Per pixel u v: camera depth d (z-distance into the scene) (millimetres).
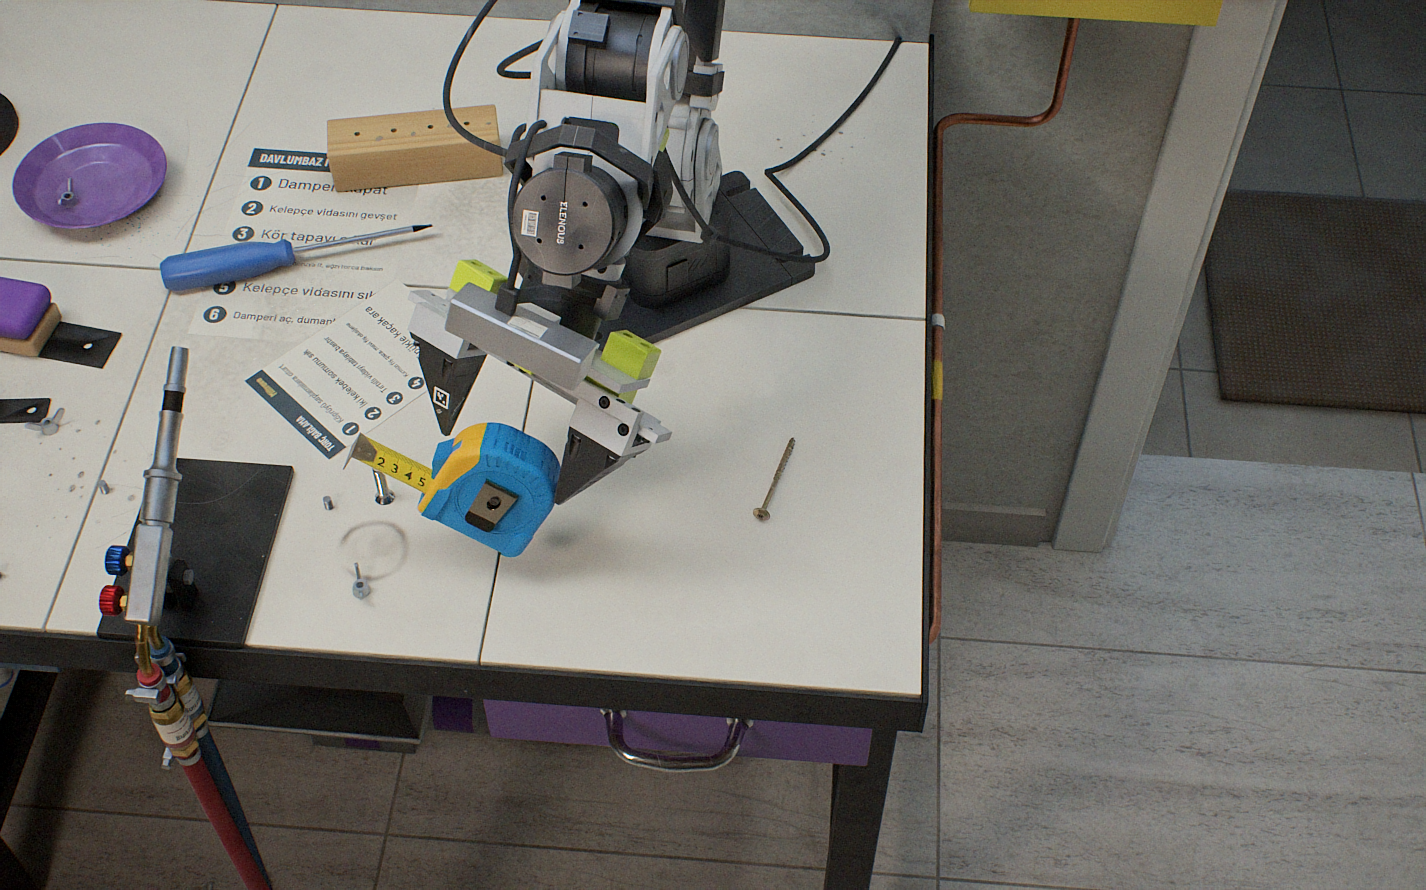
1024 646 2082
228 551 1206
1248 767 1986
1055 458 2043
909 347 1338
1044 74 1597
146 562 1112
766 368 1323
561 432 1283
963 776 1975
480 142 1069
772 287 1364
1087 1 1380
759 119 1496
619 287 1092
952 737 2006
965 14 1551
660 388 1310
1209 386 2334
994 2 1388
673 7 1054
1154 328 1834
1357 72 2733
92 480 1252
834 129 1482
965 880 1898
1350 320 2402
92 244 1396
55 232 1404
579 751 1990
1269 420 2299
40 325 1315
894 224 1420
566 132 996
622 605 1191
